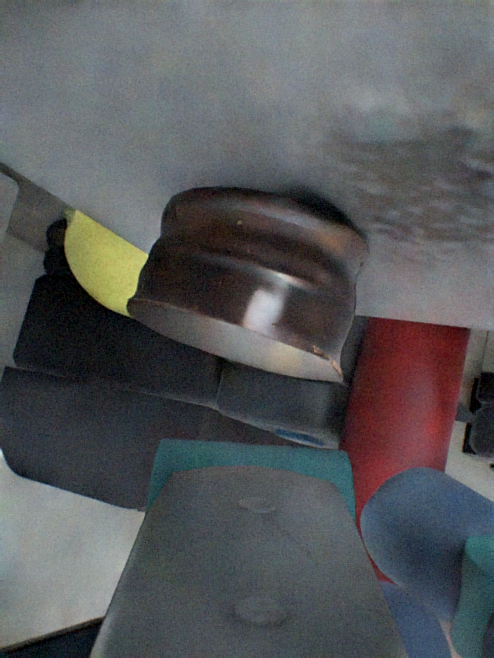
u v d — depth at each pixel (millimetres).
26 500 627
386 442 350
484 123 129
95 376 480
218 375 440
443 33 108
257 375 423
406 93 126
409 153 147
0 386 515
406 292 243
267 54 124
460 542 93
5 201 422
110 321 484
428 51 113
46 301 516
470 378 694
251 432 487
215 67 132
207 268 179
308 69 126
